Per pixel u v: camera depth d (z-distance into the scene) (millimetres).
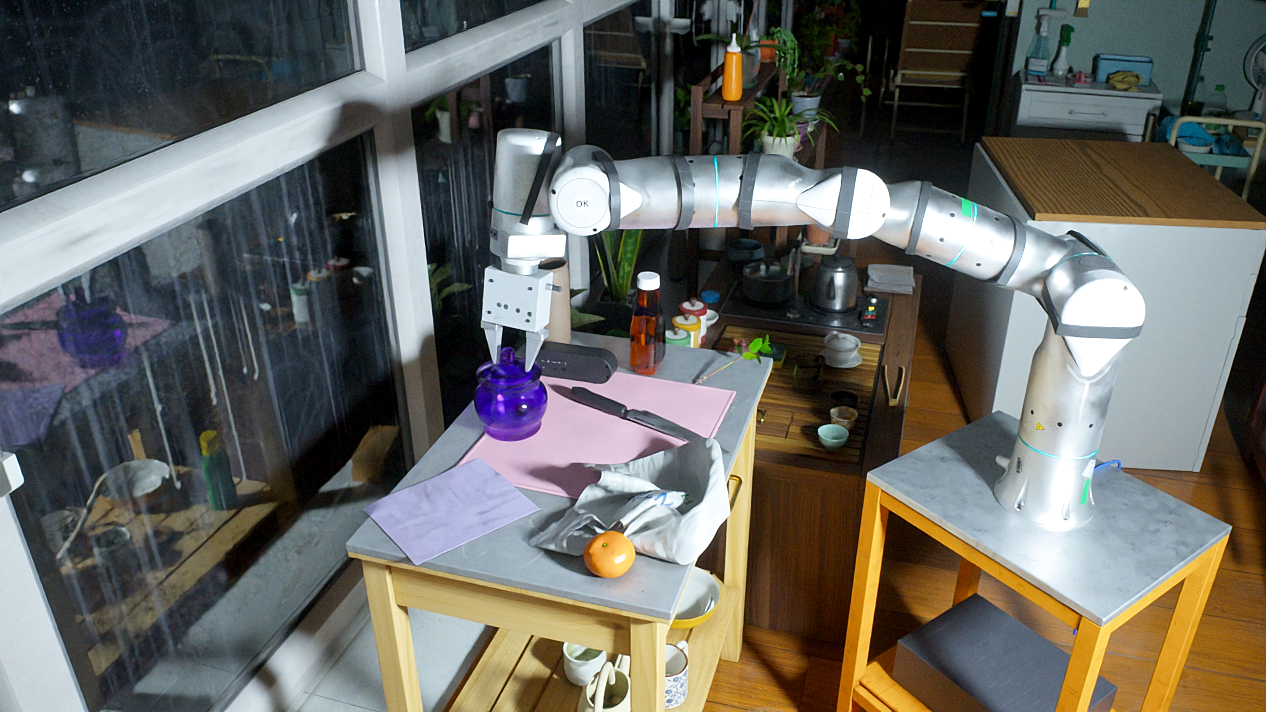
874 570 1795
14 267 1190
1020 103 4160
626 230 3107
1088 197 2735
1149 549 1524
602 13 3088
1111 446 2912
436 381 2330
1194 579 1618
